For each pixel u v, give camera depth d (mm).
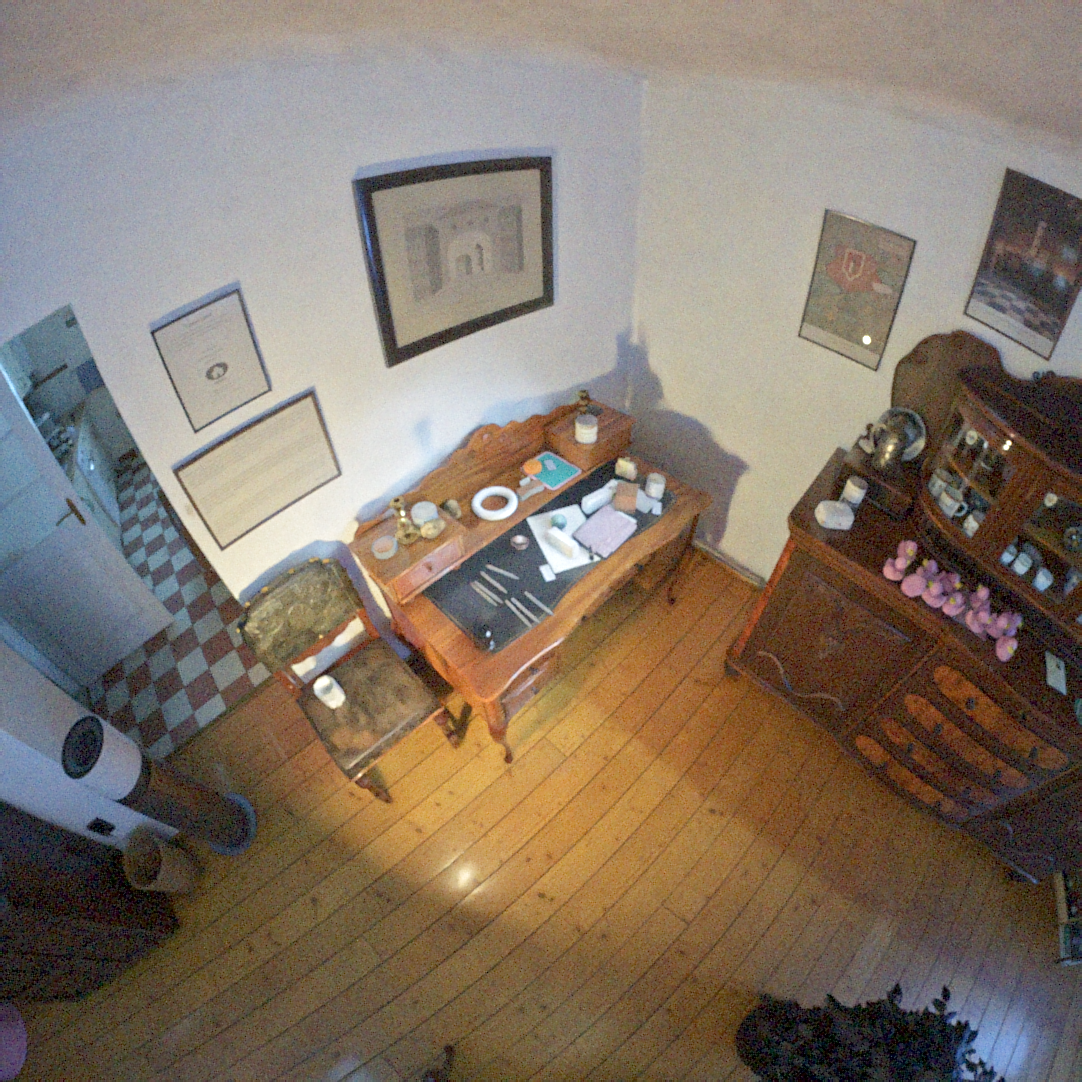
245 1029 1031
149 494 3350
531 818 1786
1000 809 1185
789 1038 784
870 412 1559
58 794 987
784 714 2047
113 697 2032
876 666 1442
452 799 1838
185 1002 1042
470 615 1562
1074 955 859
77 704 1311
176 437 979
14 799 828
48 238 472
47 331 2477
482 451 1790
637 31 774
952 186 836
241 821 1619
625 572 1692
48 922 677
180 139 563
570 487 1985
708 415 2178
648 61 1103
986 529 1106
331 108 754
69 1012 810
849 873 1493
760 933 1386
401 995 1253
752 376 1880
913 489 1385
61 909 740
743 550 2492
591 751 1984
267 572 1429
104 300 653
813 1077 612
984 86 448
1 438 1175
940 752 1292
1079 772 854
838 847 1583
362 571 1769
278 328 1048
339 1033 1103
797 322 1580
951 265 1004
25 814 873
